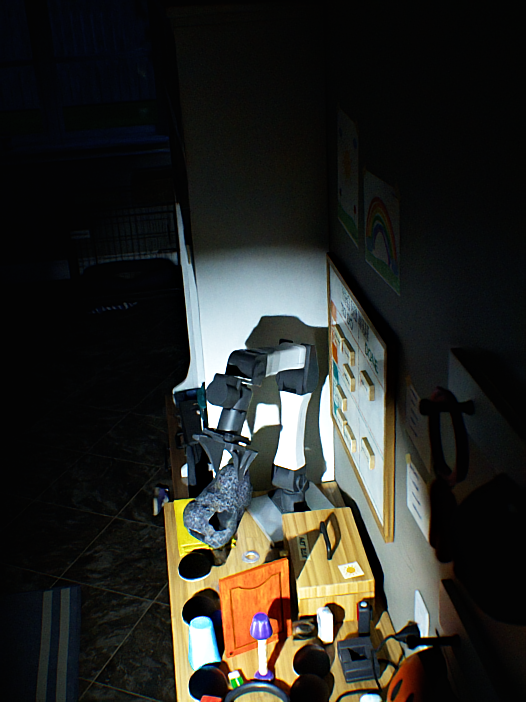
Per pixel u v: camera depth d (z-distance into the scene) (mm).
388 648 1894
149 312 5824
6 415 4642
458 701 1379
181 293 6020
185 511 1974
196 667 1861
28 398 4804
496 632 1286
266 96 2043
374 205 1722
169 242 6512
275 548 2224
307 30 1995
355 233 1912
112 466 4131
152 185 5774
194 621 1858
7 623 3200
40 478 4072
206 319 2252
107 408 4651
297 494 2282
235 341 2288
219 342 2283
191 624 1851
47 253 6421
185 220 2646
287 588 1890
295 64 2022
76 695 2874
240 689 1784
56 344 5437
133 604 3262
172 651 3035
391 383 1701
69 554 3551
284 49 2005
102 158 6195
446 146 1275
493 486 1087
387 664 1853
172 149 3302
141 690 2884
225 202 2133
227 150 2082
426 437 1535
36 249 6398
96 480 4031
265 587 1863
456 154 1237
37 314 5900
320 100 2063
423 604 1665
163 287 6190
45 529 3713
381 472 1842
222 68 2004
